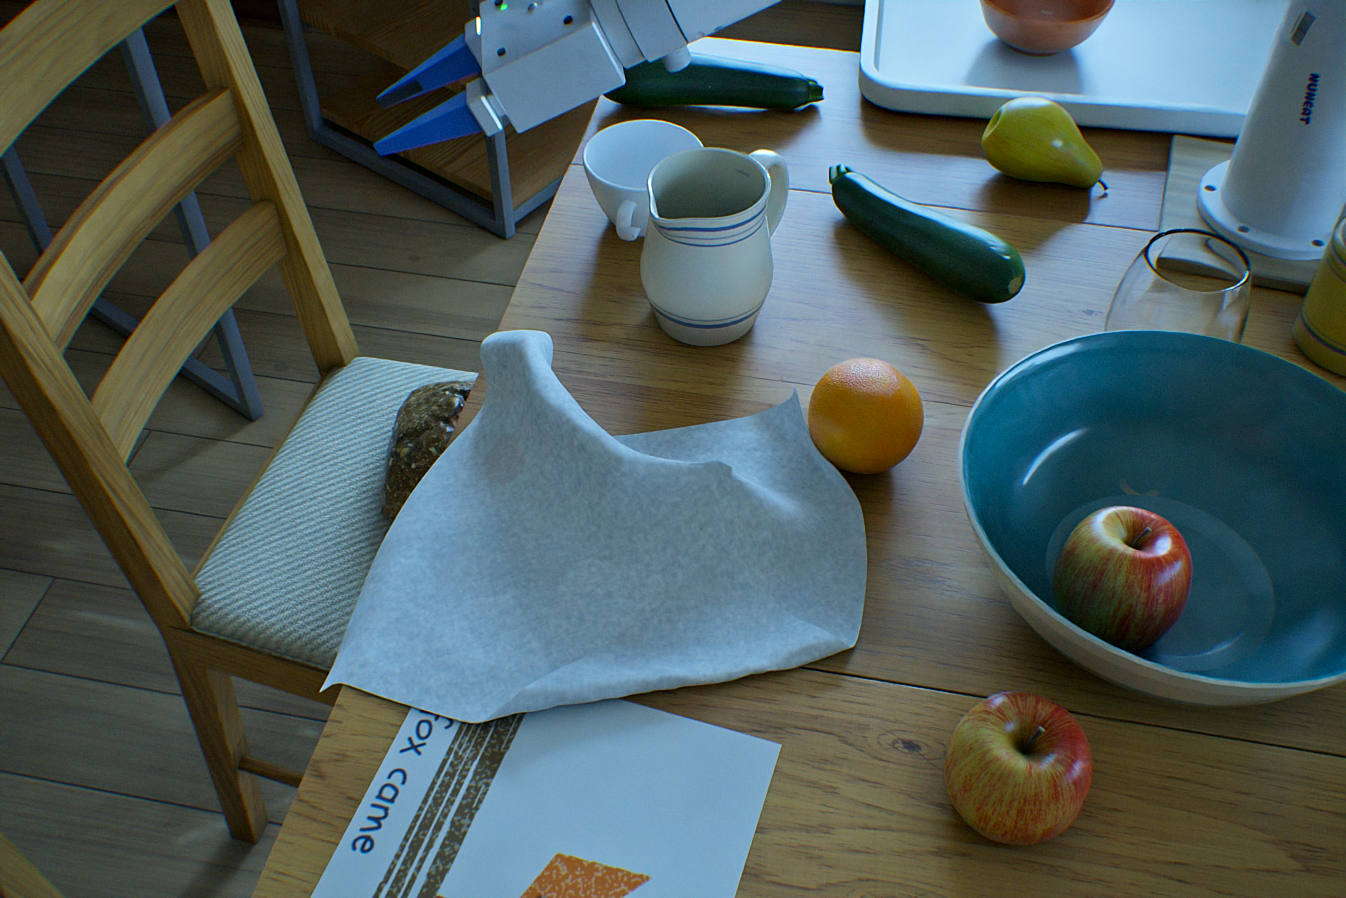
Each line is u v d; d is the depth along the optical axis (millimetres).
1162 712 771
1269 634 793
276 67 2655
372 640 805
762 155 955
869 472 876
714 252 913
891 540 859
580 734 762
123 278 2212
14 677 1681
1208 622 804
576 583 835
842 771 746
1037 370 841
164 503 1877
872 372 858
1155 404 869
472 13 1982
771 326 999
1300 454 835
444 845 716
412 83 902
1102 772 745
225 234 1231
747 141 1163
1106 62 1223
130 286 2198
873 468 868
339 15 2287
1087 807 730
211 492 1891
